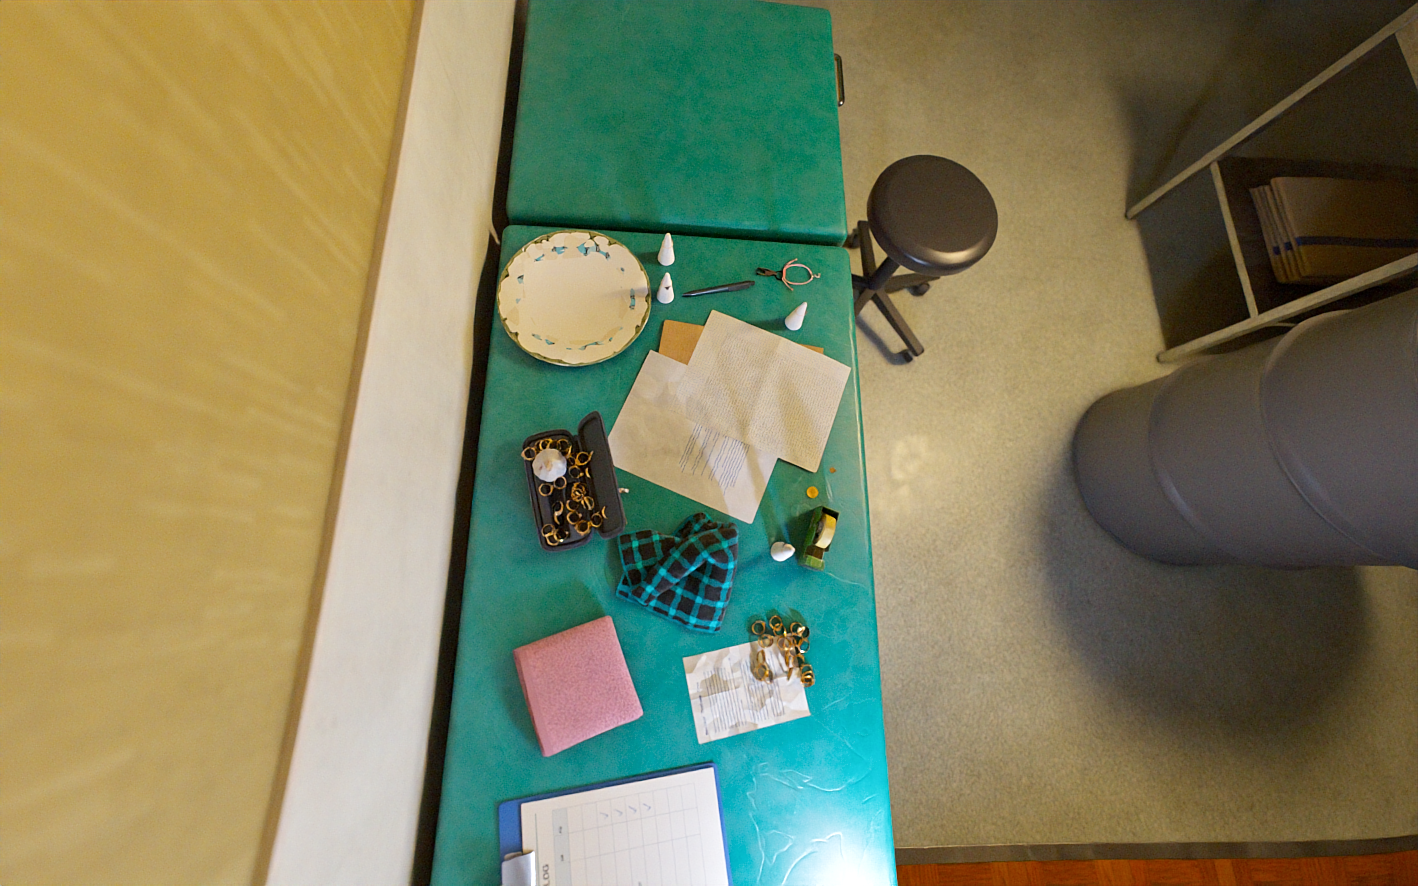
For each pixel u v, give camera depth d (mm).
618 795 747
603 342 903
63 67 283
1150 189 2086
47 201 276
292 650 469
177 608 354
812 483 896
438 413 766
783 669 817
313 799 497
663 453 879
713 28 1120
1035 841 1460
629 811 744
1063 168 2068
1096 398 1828
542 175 989
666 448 881
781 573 854
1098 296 1935
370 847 609
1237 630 1673
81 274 291
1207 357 1567
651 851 735
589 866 723
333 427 519
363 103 557
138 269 321
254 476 416
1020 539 1671
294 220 454
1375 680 1680
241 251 398
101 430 303
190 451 359
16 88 263
